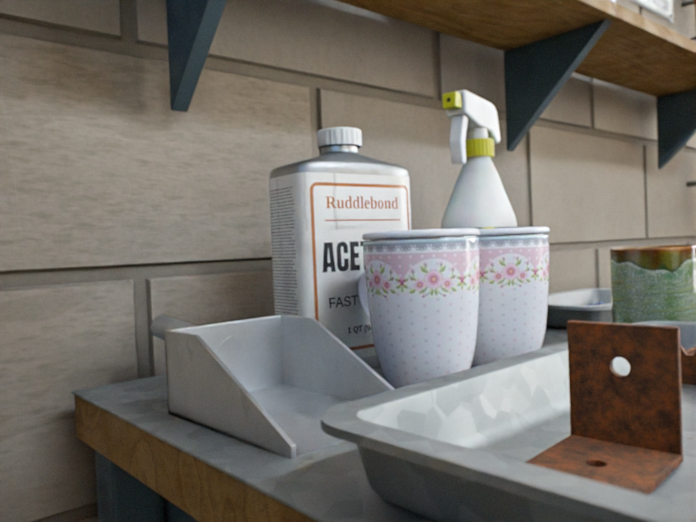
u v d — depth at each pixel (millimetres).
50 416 487
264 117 621
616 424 284
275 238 507
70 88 499
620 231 1125
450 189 811
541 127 957
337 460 298
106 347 516
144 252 538
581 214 1033
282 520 259
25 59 478
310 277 477
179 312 559
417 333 408
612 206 1105
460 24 742
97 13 513
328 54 677
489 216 598
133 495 459
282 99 636
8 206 469
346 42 694
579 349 294
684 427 318
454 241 407
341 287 491
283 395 424
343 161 496
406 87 758
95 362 510
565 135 1001
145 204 539
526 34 788
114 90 522
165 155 552
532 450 293
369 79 717
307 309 477
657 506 156
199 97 574
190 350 371
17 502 471
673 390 266
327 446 319
